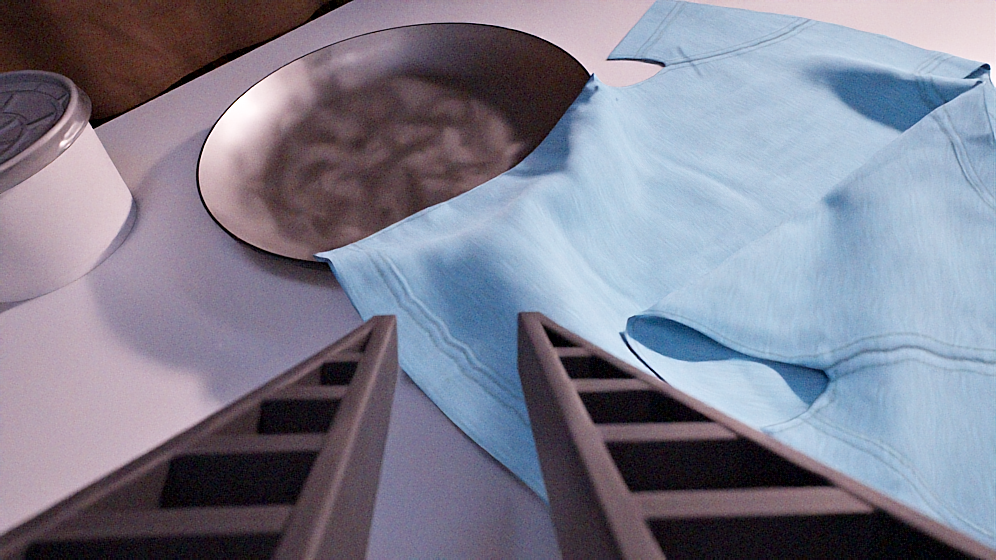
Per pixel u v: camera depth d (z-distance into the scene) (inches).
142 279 12.96
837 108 13.80
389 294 10.43
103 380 11.26
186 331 11.82
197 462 2.41
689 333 10.15
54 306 12.74
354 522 2.46
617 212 12.00
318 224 13.31
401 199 13.53
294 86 16.44
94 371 11.43
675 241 11.71
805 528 1.98
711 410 2.72
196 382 10.96
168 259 13.29
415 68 17.08
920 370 8.82
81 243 12.90
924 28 15.69
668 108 14.60
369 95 16.67
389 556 8.52
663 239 11.78
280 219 13.58
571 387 3.00
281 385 3.08
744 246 10.96
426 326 10.06
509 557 8.32
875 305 9.40
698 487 2.53
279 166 14.95
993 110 13.17
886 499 2.02
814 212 11.26
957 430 8.63
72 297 12.85
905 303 9.33
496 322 9.63
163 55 18.18
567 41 17.52
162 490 2.36
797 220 11.19
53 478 10.01
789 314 10.02
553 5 19.13
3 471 10.22
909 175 10.87
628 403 3.01
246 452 2.41
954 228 10.67
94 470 10.02
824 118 13.63
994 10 15.84
